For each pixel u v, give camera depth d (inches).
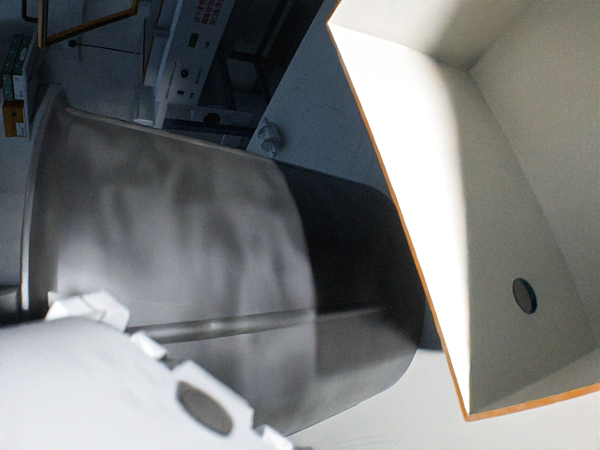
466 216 7.21
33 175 6.26
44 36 54.53
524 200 8.63
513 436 9.15
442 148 7.95
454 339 5.63
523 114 9.28
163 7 50.99
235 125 74.14
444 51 9.91
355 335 10.40
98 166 7.68
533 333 6.56
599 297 7.50
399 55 9.18
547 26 8.47
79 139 7.91
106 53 80.67
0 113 83.21
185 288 7.69
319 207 10.95
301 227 10.08
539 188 8.94
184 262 7.83
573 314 7.50
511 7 8.80
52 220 6.49
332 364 10.05
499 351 5.94
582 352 7.06
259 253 8.98
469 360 5.57
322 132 17.78
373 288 10.88
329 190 11.92
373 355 11.04
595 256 7.65
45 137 6.94
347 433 15.60
